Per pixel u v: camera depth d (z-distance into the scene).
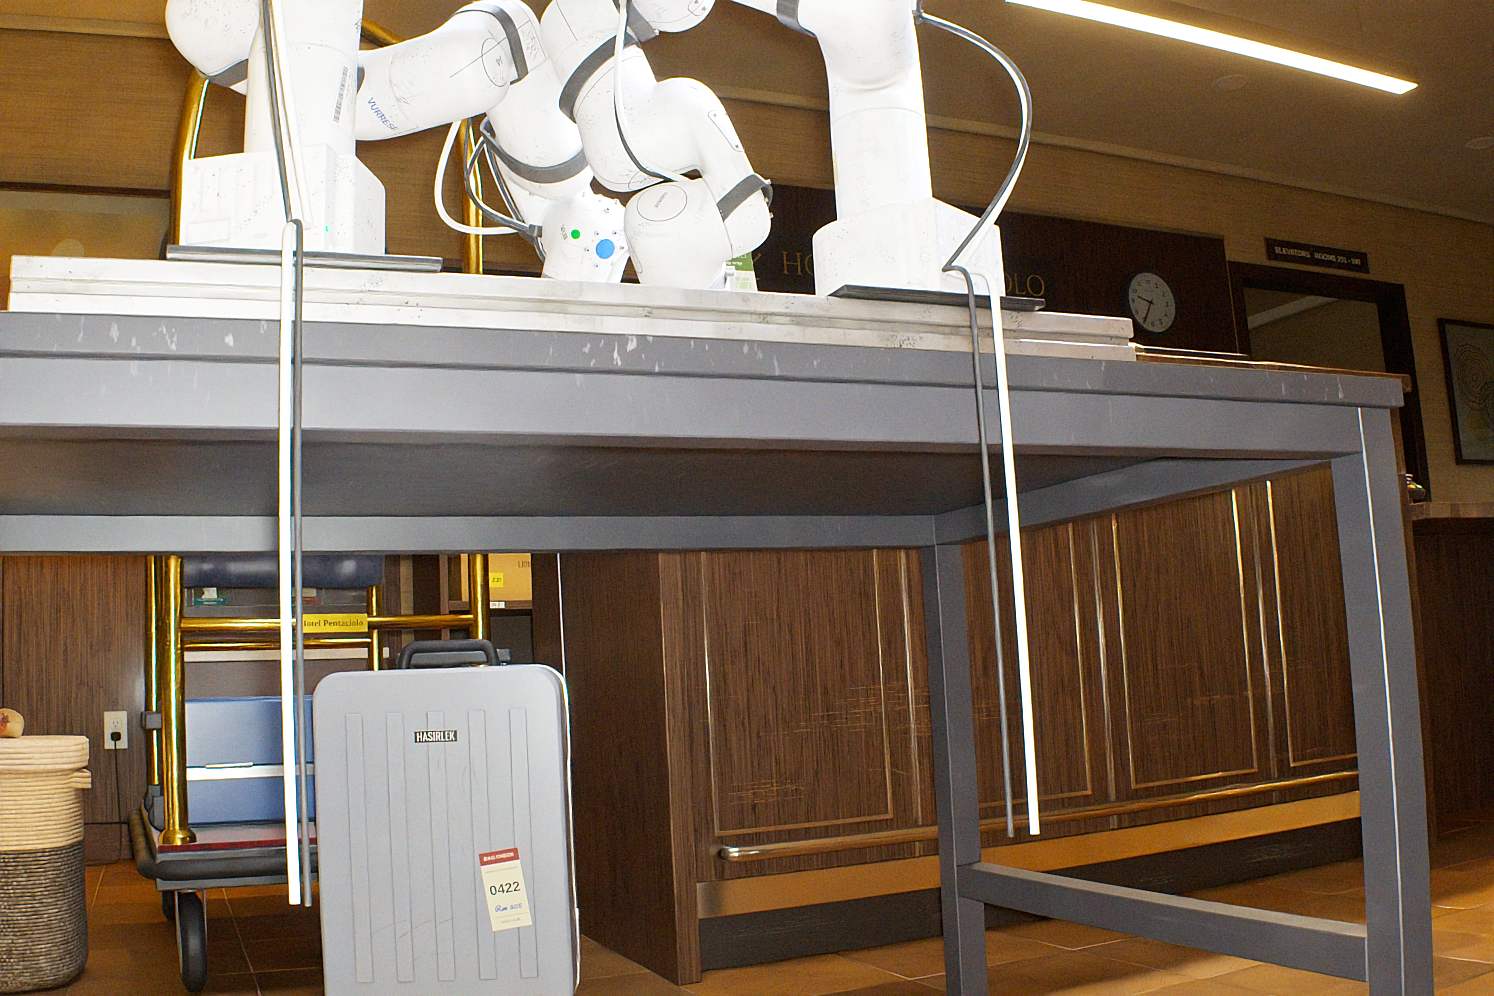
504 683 1.885
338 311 0.872
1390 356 6.567
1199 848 2.691
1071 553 2.615
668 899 2.182
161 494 1.378
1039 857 2.478
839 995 2.015
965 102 5.387
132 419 0.811
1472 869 2.553
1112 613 2.634
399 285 0.890
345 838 1.839
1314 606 2.862
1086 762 2.555
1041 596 2.573
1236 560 2.787
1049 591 2.583
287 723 0.767
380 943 1.819
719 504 1.683
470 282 0.909
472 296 0.909
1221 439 1.131
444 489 1.442
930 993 1.991
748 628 2.321
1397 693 1.168
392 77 1.136
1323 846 2.831
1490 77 5.152
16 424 0.785
